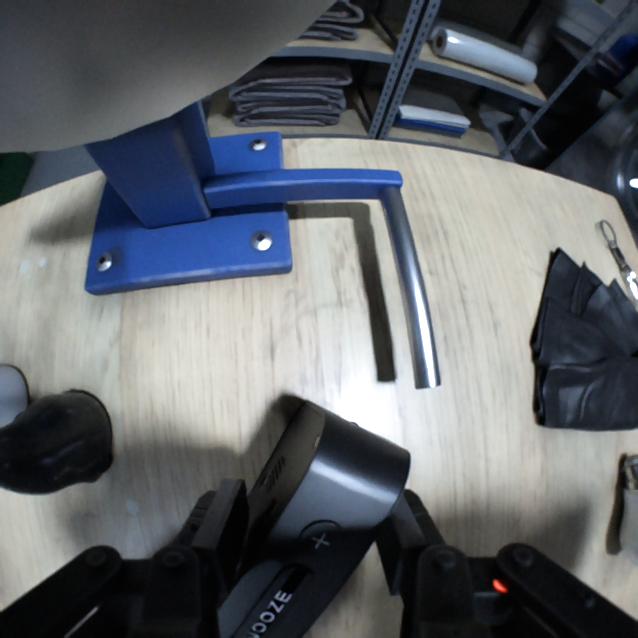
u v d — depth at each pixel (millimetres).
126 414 128
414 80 1224
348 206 163
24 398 116
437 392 143
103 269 129
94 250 133
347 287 152
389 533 65
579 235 183
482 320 155
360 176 124
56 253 143
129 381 132
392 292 153
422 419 140
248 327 143
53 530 105
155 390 132
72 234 147
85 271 142
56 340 132
